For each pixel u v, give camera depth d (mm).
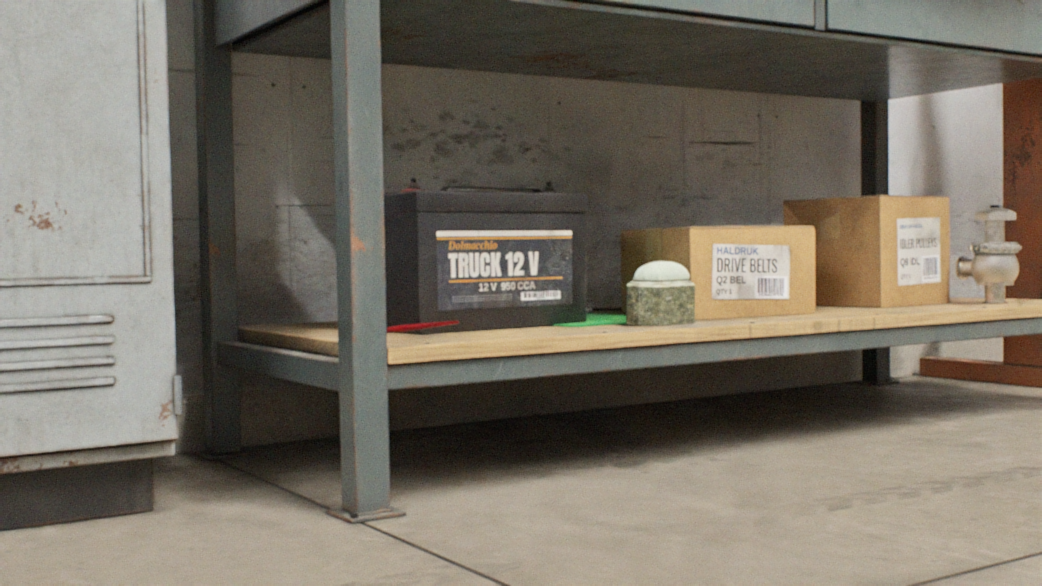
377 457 1550
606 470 1854
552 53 2097
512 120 2463
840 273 2374
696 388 2724
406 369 1576
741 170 2811
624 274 2210
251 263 2167
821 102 2950
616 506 1594
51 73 1473
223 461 1994
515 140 2468
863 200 2325
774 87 2598
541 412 2494
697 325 1895
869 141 2915
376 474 1549
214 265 2018
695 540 1402
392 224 1841
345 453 1559
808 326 1972
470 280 1832
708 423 2329
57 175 1480
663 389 2671
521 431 2268
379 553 1367
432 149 2363
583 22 1815
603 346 1744
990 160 3315
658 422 2354
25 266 1462
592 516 1537
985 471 1793
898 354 3095
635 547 1374
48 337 1478
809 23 1952
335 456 2025
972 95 3266
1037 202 2790
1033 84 2788
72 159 1489
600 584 1225
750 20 1896
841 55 2174
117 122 1518
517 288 1884
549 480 1782
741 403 2617
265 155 2177
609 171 2601
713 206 2766
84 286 1500
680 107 2706
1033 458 1894
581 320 1962
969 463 1860
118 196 1520
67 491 1552
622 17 1781
